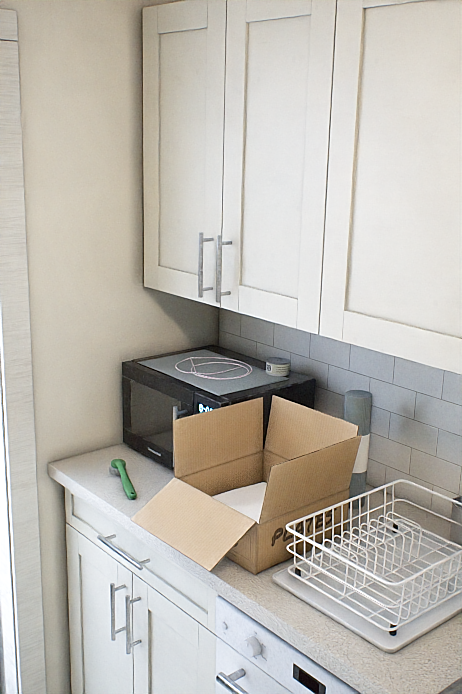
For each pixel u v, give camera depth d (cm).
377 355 211.9
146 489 215.4
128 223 231.2
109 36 214.7
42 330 220.8
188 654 196.0
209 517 177.6
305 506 181.0
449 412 197.0
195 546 172.2
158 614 202.6
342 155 170.0
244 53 188.0
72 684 249.3
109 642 227.4
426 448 204.2
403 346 165.3
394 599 166.0
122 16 215.9
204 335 258.9
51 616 243.8
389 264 165.8
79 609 237.3
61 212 216.8
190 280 217.6
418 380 202.8
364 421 201.2
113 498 209.7
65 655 250.5
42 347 221.9
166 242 224.8
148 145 222.9
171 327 249.5
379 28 158.8
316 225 178.8
